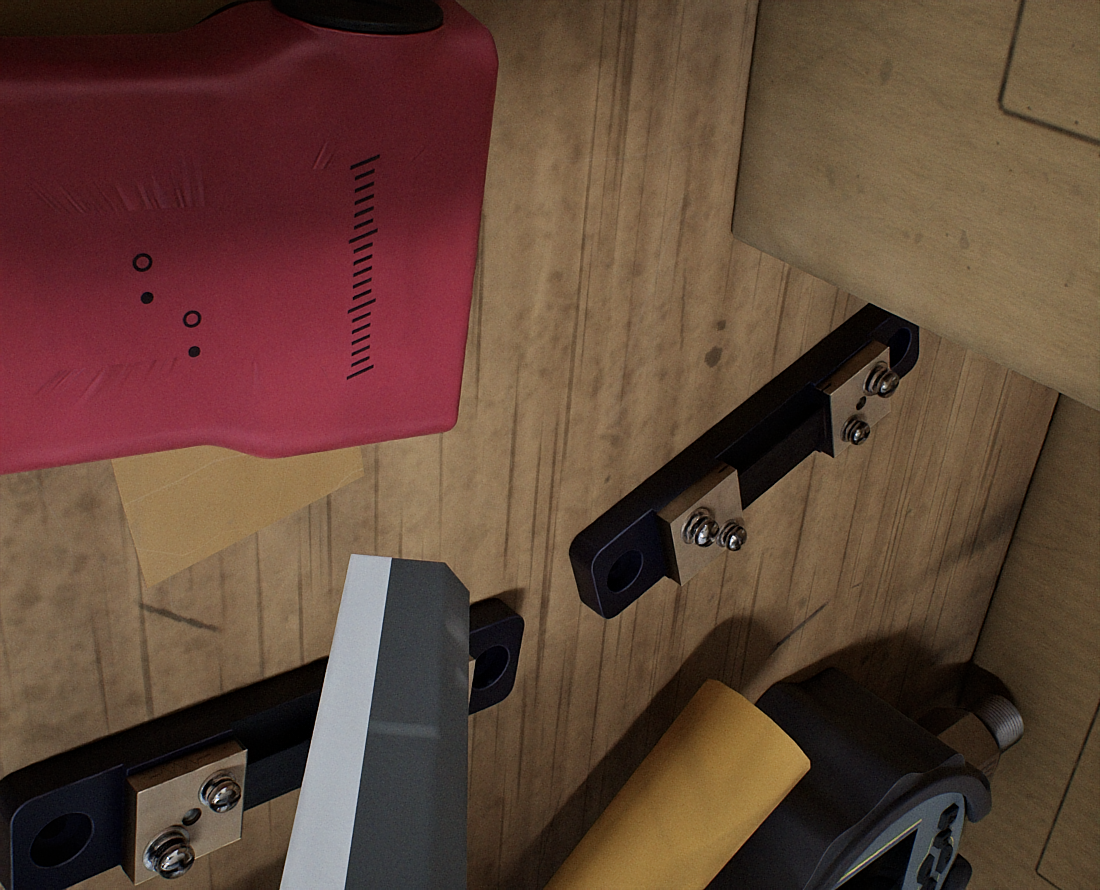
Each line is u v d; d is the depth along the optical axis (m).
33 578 0.250
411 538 0.309
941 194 0.285
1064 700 0.521
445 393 0.239
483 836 0.380
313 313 0.218
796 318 0.369
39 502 0.244
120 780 0.273
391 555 0.307
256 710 0.290
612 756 0.406
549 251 0.298
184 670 0.283
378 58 0.204
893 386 0.375
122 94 0.189
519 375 0.309
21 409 0.202
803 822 0.414
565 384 0.320
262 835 0.321
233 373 0.216
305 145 0.205
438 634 0.097
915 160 0.287
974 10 0.266
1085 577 0.502
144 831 0.274
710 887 0.420
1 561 0.244
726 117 0.316
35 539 0.247
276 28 0.201
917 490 0.457
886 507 0.448
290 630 0.297
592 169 0.295
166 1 0.219
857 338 0.379
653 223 0.316
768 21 0.304
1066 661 0.516
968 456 0.470
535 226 0.292
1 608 0.248
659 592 0.384
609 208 0.304
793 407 0.371
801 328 0.372
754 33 0.310
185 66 0.195
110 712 0.275
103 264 0.198
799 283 0.363
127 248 0.198
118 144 0.191
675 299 0.333
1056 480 0.501
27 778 0.265
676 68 0.299
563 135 0.286
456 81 0.212
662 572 0.365
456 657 0.096
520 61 0.270
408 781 0.079
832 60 0.294
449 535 0.317
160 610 0.272
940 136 0.281
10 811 0.261
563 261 0.302
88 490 0.249
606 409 0.334
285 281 0.213
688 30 0.296
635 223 0.312
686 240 0.326
